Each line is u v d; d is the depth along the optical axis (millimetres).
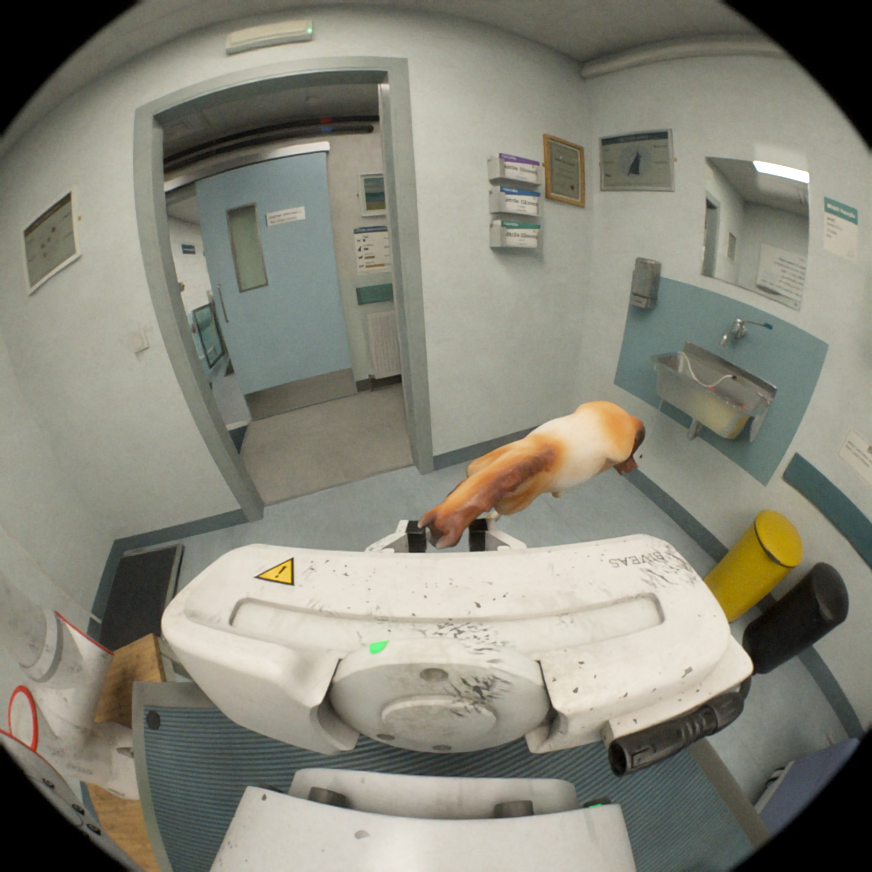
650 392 1302
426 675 56
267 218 1618
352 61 505
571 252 1319
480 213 1076
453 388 1521
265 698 52
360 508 1551
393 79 607
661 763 109
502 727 59
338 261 2055
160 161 511
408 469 1796
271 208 1588
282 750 157
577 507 1455
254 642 56
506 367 1573
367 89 1070
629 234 1081
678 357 989
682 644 51
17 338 405
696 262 823
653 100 507
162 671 280
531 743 57
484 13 364
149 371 889
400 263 1104
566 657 60
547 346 1598
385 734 67
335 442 2071
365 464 1855
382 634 77
